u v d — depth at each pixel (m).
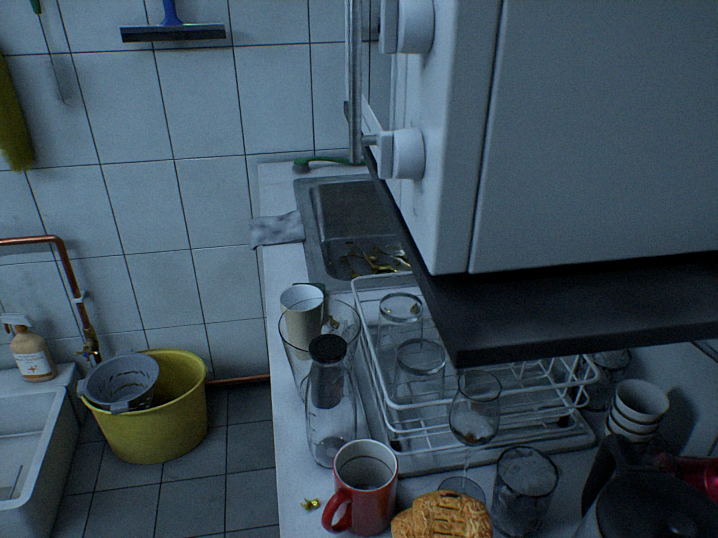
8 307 1.837
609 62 0.390
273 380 0.964
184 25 1.431
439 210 0.434
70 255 1.772
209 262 1.863
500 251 0.463
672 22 0.382
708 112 0.423
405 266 1.547
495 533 0.740
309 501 0.772
